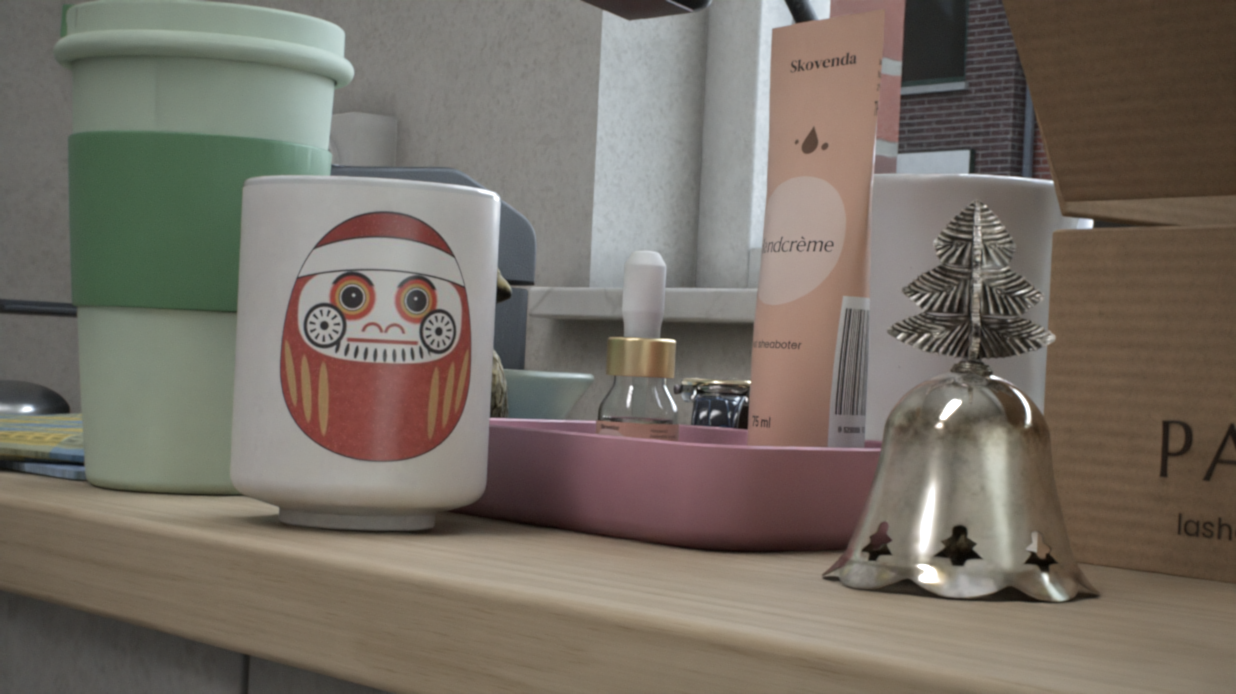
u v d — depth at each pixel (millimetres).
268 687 611
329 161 751
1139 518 608
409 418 600
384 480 598
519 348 1267
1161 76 585
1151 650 424
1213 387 589
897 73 1663
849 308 649
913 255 740
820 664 404
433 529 631
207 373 717
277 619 552
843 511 620
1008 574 507
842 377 651
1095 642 432
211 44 702
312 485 597
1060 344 633
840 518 619
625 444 617
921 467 518
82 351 735
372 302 596
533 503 657
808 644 409
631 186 1494
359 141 1637
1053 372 635
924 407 522
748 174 1494
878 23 645
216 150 710
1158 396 604
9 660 742
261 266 607
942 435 516
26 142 1840
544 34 1520
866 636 424
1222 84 571
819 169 657
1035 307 744
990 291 534
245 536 577
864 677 395
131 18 707
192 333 715
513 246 1261
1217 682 382
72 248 734
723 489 595
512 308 1262
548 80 1515
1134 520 609
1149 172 604
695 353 1389
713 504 596
